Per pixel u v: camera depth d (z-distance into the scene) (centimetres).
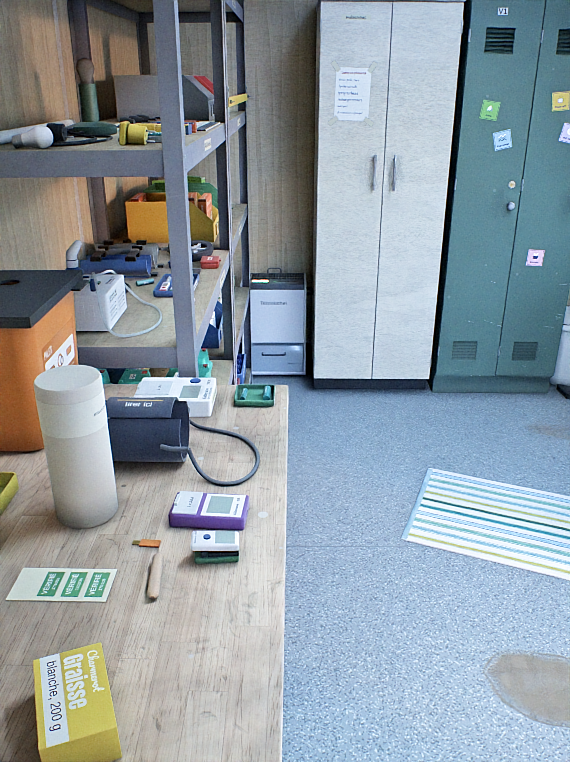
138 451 106.6
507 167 289.0
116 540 92.1
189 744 63.4
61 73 183.7
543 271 308.2
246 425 122.9
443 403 328.3
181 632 76.6
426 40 269.4
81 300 144.8
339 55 272.3
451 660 182.1
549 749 156.8
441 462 277.5
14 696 68.3
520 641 188.1
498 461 278.1
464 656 183.3
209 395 126.8
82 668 66.2
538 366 328.3
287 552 224.6
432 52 271.3
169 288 178.6
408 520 240.4
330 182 293.8
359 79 276.0
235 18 272.5
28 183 162.5
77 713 61.4
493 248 304.1
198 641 75.4
